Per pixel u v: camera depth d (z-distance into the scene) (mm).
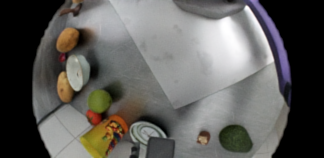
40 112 253
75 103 401
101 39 255
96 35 257
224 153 250
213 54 176
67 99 328
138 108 284
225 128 224
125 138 347
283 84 66
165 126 276
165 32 189
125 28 227
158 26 189
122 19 203
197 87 203
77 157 246
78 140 310
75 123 376
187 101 218
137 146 226
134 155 196
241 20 136
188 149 280
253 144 213
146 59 217
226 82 183
